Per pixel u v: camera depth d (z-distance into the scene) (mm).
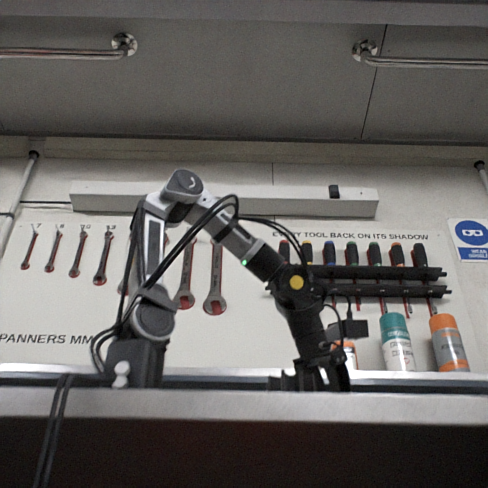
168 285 1547
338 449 669
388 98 1847
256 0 1524
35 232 1649
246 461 701
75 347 1416
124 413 615
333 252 1585
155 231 886
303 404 626
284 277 978
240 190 1712
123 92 1840
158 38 1697
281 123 1927
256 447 667
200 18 1564
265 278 989
